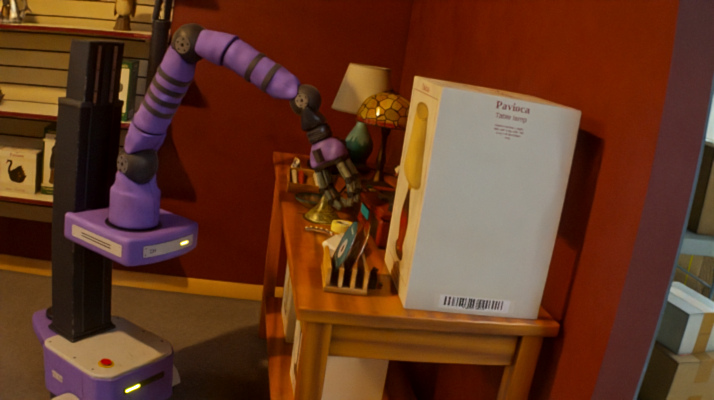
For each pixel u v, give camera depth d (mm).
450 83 1346
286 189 2041
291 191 2008
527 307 1290
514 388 1328
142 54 2770
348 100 2369
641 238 1096
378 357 1277
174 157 2914
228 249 3057
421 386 2198
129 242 1693
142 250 1723
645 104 1098
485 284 1268
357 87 2359
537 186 1231
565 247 1347
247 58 1568
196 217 2996
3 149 2561
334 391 1882
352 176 1579
